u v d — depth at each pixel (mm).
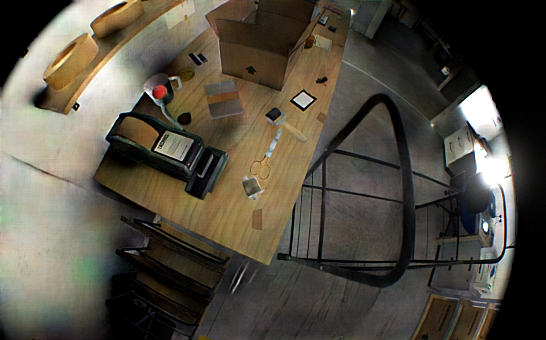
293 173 708
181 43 757
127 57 528
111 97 590
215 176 682
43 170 418
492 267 623
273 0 531
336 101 1751
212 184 670
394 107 353
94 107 534
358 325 1474
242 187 700
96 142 640
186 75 765
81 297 819
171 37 662
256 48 561
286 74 677
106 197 854
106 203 869
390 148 1696
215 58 783
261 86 758
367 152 1681
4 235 271
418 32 2221
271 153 709
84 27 238
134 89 688
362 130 1712
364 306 1498
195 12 646
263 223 685
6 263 278
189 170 617
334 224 1591
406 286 1514
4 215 265
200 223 683
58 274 611
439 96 1907
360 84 1803
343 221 1595
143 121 567
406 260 315
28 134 291
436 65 2128
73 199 627
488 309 447
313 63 787
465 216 1136
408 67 1949
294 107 745
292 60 651
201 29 802
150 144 618
